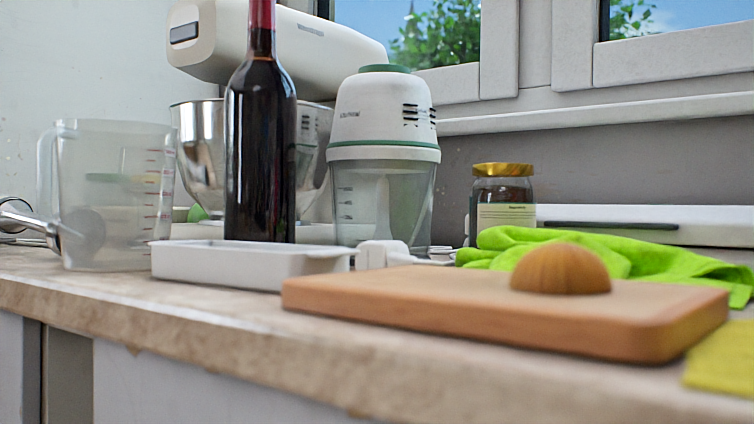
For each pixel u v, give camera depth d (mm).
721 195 742
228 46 735
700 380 235
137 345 440
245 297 448
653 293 348
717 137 744
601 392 235
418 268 489
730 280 509
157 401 459
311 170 783
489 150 937
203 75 789
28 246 931
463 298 325
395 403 295
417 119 684
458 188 972
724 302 352
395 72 705
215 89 1335
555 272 335
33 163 1050
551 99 996
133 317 442
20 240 996
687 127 765
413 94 688
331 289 369
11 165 1024
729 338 315
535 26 1013
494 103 1060
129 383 484
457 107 1107
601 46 926
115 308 458
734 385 230
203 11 730
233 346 371
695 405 217
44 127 1063
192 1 744
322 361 325
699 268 504
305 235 756
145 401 469
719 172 743
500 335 299
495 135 931
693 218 625
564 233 574
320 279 410
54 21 1073
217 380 414
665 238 636
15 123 1027
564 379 247
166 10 1241
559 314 281
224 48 733
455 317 315
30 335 616
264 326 356
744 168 727
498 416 261
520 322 292
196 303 418
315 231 774
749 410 209
